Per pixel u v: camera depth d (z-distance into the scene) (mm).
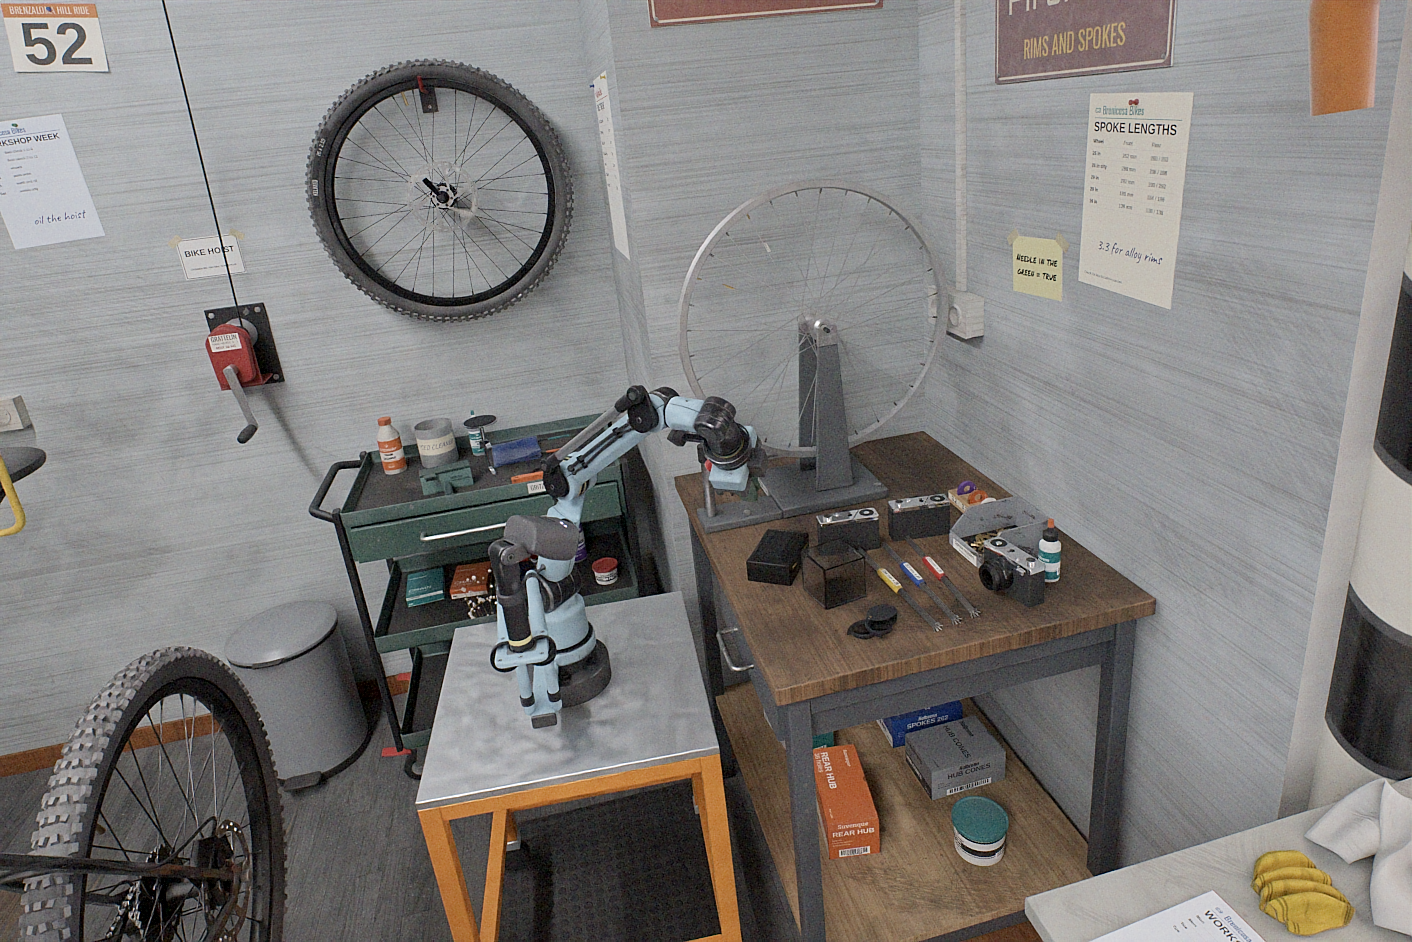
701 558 1951
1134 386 1288
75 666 2388
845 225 1861
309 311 2243
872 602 1365
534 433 2436
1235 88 1019
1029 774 1737
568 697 1473
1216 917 879
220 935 1071
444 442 2259
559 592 1450
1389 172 862
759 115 1748
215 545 2373
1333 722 1076
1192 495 1203
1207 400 1146
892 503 1537
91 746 963
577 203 2312
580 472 1305
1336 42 736
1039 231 1465
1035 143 1434
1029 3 1380
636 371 2222
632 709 1458
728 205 1790
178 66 1961
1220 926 869
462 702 1521
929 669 1233
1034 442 1590
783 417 1967
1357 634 1021
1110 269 1296
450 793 1310
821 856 1599
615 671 1565
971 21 1564
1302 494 1019
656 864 1920
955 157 1705
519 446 2330
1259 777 1161
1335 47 738
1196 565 1218
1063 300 1430
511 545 997
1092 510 1445
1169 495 1250
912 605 1328
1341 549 1011
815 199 1828
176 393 2230
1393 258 896
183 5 1978
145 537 2324
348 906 1899
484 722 1463
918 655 1223
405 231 2236
